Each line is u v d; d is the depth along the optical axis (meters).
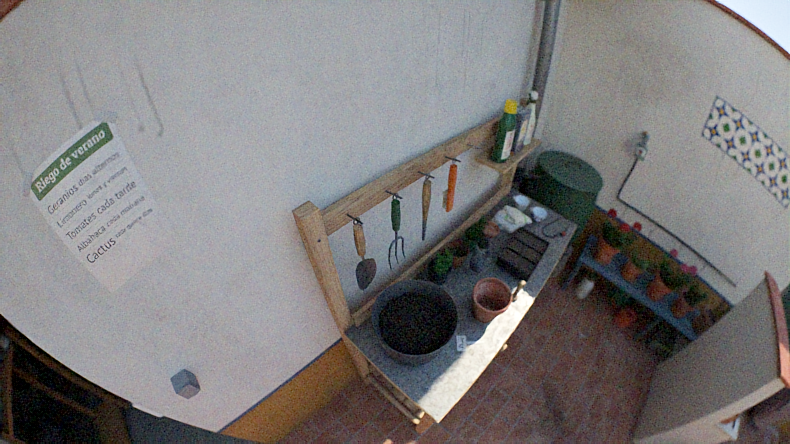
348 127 0.644
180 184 0.408
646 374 1.434
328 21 0.443
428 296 0.980
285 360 0.951
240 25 0.333
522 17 0.898
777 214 0.581
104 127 0.245
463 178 1.255
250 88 0.419
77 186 0.240
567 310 1.924
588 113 1.525
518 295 1.089
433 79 0.759
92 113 0.217
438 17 0.624
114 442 0.856
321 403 1.451
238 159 0.480
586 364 1.595
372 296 1.197
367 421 1.440
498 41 0.878
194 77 0.330
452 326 0.866
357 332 0.993
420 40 0.635
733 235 0.955
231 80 0.384
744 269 0.915
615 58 1.161
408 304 0.942
